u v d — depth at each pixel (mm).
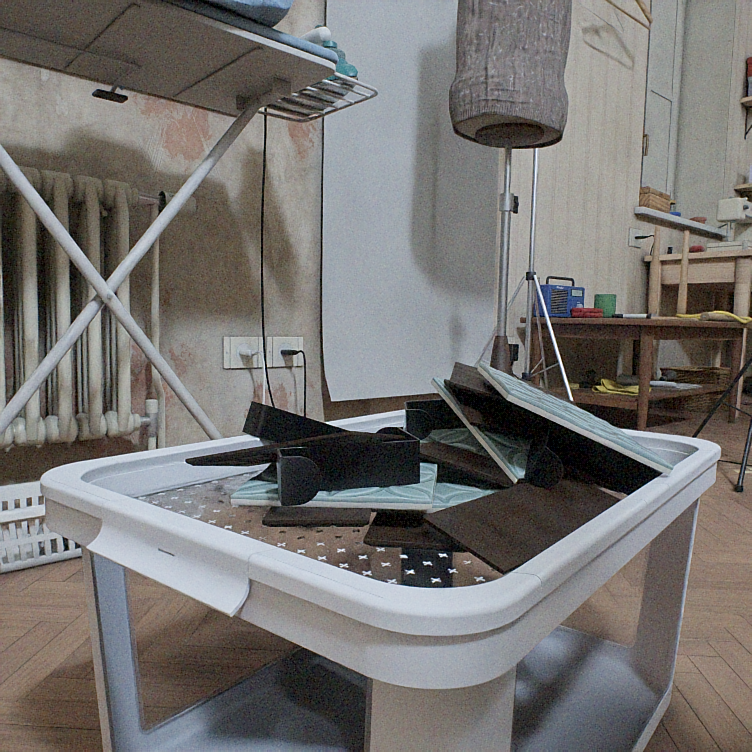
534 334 2436
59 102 1372
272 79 1211
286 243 1776
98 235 1318
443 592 286
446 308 2184
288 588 304
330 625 292
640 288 3141
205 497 548
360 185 1902
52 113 1364
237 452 500
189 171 1575
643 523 447
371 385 1941
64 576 951
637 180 3038
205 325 1635
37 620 813
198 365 1631
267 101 1345
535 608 306
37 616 824
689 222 3346
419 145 2049
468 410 573
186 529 358
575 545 347
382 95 1931
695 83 3798
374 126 1920
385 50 1923
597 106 2759
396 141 1983
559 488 516
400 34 1956
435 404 688
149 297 1534
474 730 301
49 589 905
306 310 1838
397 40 1951
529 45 1564
